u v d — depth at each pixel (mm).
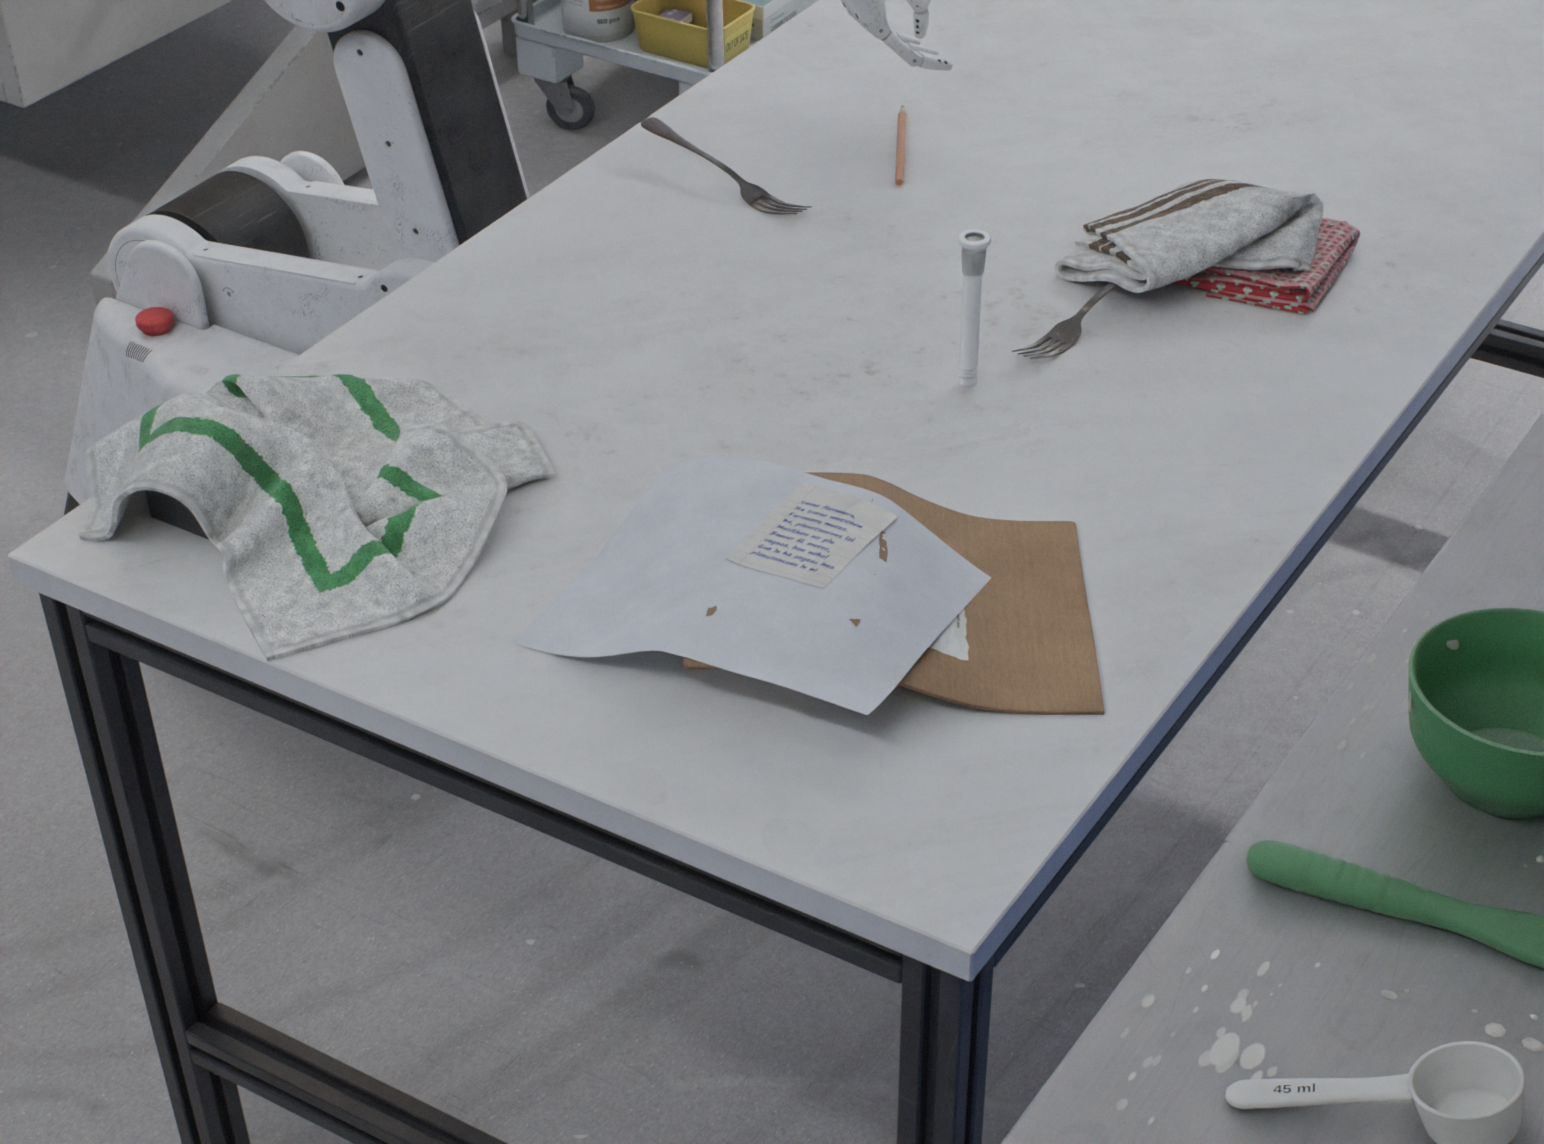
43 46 3169
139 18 3294
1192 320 2034
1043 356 1978
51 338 3391
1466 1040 1211
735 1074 2341
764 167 2249
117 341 2711
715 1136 2282
